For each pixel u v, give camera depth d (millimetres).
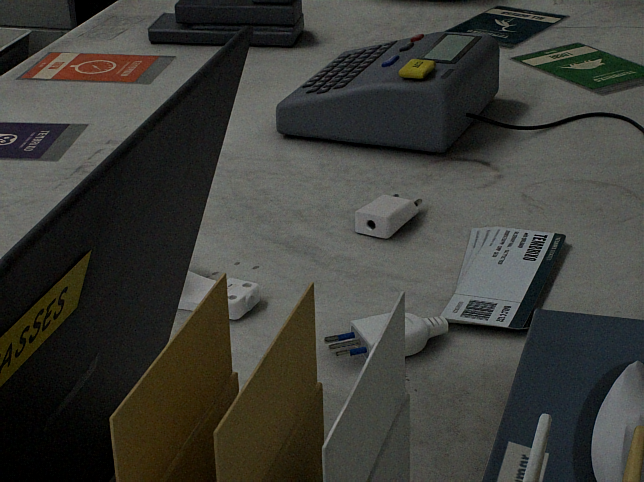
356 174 1067
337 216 996
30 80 1300
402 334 452
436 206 1007
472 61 1136
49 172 1088
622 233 957
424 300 874
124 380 652
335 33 1414
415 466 708
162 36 1389
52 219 446
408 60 1136
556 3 1494
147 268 609
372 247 947
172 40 1389
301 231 974
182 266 688
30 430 513
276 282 902
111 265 541
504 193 1026
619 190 1025
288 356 436
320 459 483
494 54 1181
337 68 1179
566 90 1233
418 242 952
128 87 1274
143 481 410
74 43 1406
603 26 1411
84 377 566
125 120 1193
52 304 476
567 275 900
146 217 570
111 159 492
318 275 910
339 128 1114
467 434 733
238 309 854
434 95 1071
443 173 1064
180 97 554
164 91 1260
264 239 963
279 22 1371
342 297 881
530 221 979
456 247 943
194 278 895
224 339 469
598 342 715
